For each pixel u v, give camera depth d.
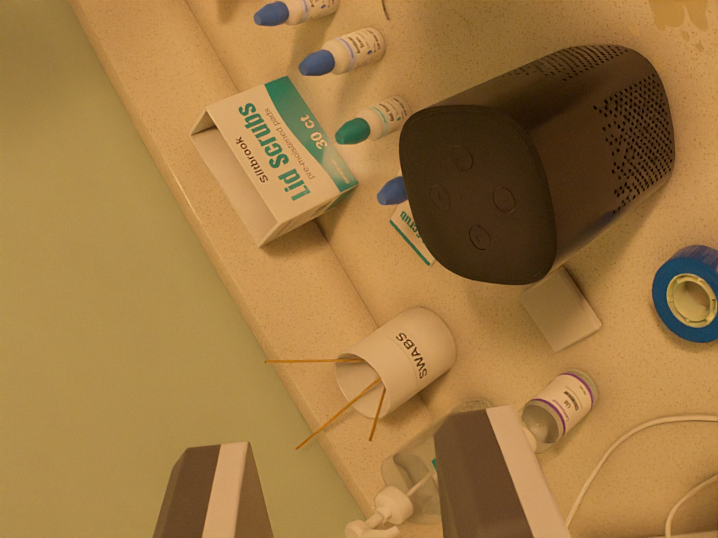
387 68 0.640
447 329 0.710
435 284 0.702
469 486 0.080
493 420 0.092
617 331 0.586
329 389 0.733
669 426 0.584
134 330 0.685
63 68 0.722
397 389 0.672
